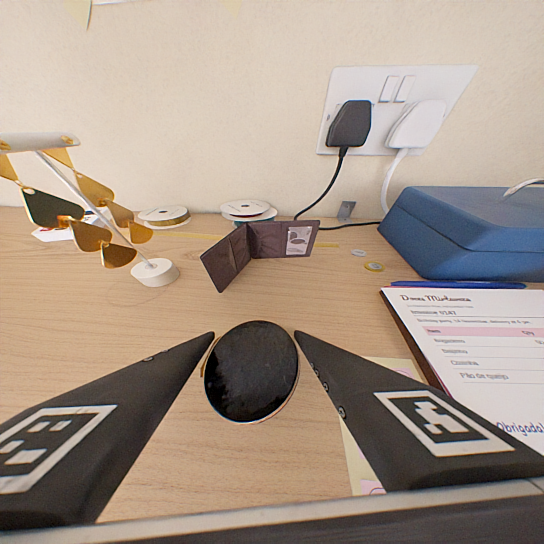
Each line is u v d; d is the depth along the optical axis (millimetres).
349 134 201
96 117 226
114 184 305
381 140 219
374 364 70
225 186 293
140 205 339
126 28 166
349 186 278
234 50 172
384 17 151
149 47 175
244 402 80
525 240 129
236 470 81
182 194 312
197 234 258
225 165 265
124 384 54
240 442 88
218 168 269
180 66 184
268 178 276
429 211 177
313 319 145
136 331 136
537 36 154
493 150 225
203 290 171
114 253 124
